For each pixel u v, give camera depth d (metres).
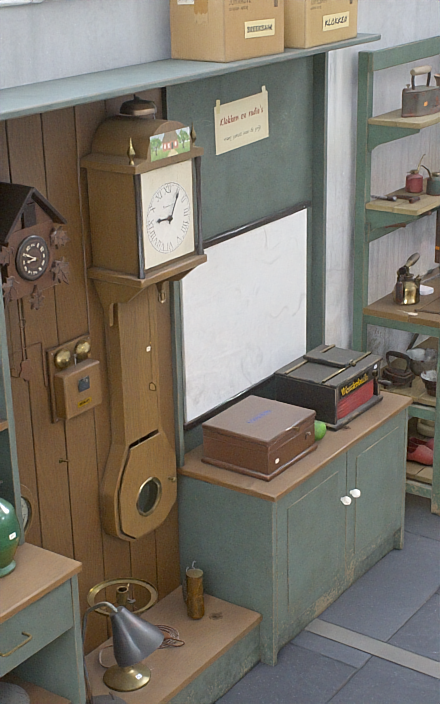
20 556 2.972
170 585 3.984
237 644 3.783
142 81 3.082
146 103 3.212
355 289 4.729
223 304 3.965
